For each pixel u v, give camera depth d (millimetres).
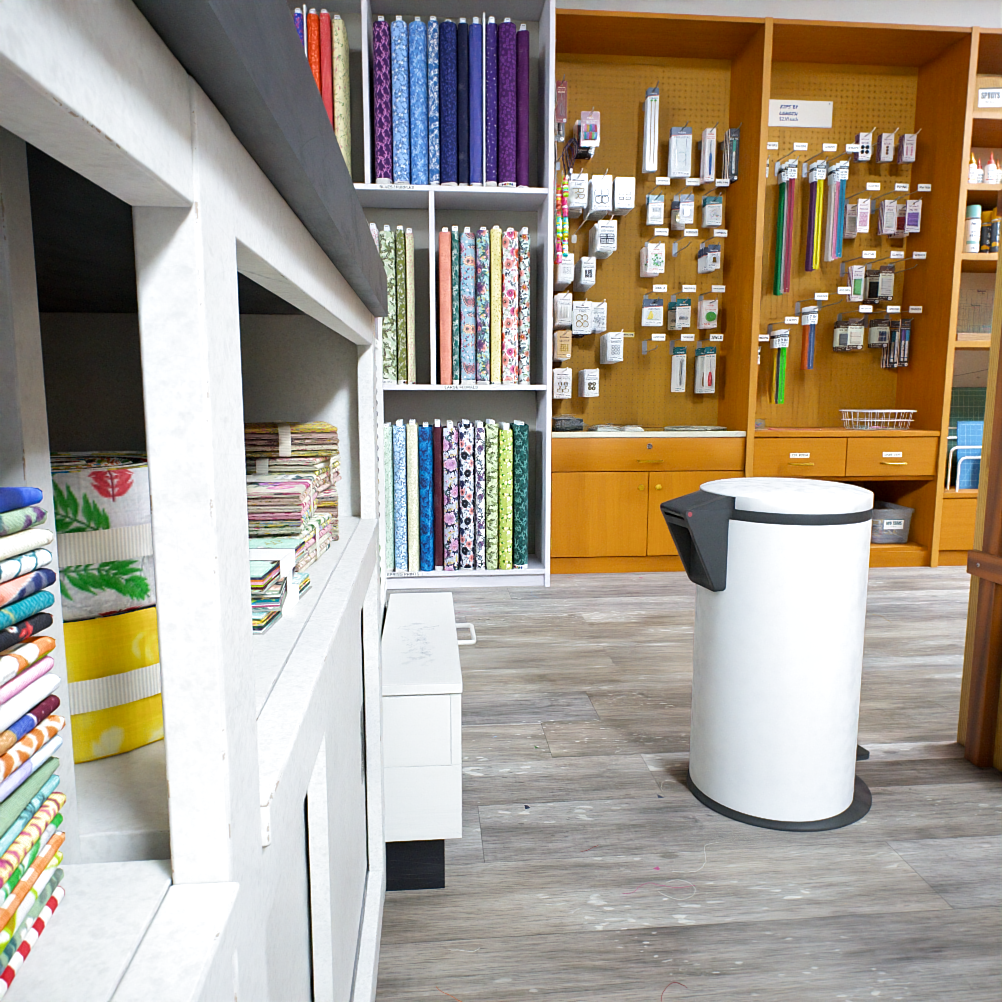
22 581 217
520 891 1226
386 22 2778
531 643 2420
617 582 3184
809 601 1338
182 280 235
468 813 1451
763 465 3331
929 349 3447
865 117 3511
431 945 1107
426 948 1101
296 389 985
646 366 3574
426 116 2855
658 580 3217
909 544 3519
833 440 3344
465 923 1153
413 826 1185
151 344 237
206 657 251
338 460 1002
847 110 3499
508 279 2935
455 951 1095
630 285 3517
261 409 984
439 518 3041
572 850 1335
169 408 240
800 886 1239
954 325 3313
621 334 3353
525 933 1132
